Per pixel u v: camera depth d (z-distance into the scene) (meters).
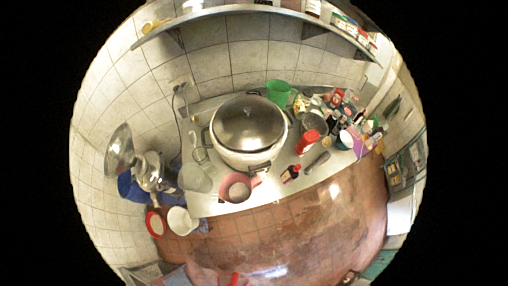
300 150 0.495
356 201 1.098
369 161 1.340
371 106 1.197
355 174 1.274
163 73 0.393
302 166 0.546
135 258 0.385
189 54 0.370
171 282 0.524
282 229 1.071
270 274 0.806
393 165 0.909
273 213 1.157
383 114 1.087
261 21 0.293
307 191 1.240
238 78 0.590
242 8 0.126
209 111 0.707
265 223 1.113
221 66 0.492
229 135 0.379
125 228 0.538
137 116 0.516
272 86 0.591
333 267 0.692
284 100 0.553
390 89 0.682
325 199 1.177
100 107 0.237
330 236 0.953
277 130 0.389
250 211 1.174
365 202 1.057
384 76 0.491
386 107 0.949
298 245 0.965
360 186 1.184
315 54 0.479
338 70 0.587
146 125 0.619
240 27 0.314
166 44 0.265
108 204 0.434
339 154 0.567
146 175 0.544
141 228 0.811
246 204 0.481
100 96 0.188
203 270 0.815
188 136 0.632
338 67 0.559
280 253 0.940
